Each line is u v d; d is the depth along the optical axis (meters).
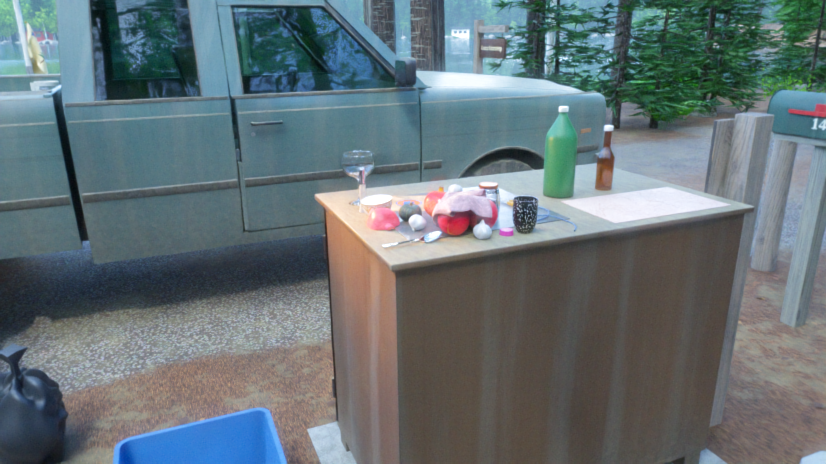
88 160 3.096
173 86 4.872
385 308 1.672
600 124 4.368
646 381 2.056
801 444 2.446
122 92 4.743
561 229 1.780
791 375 2.933
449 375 1.718
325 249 2.238
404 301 1.589
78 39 3.041
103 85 4.680
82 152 3.076
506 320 1.742
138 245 3.342
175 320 3.571
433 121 3.785
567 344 1.864
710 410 2.242
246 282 4.110
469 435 1.813
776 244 4.135
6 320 3.600
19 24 10.607
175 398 2.801
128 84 4.744
